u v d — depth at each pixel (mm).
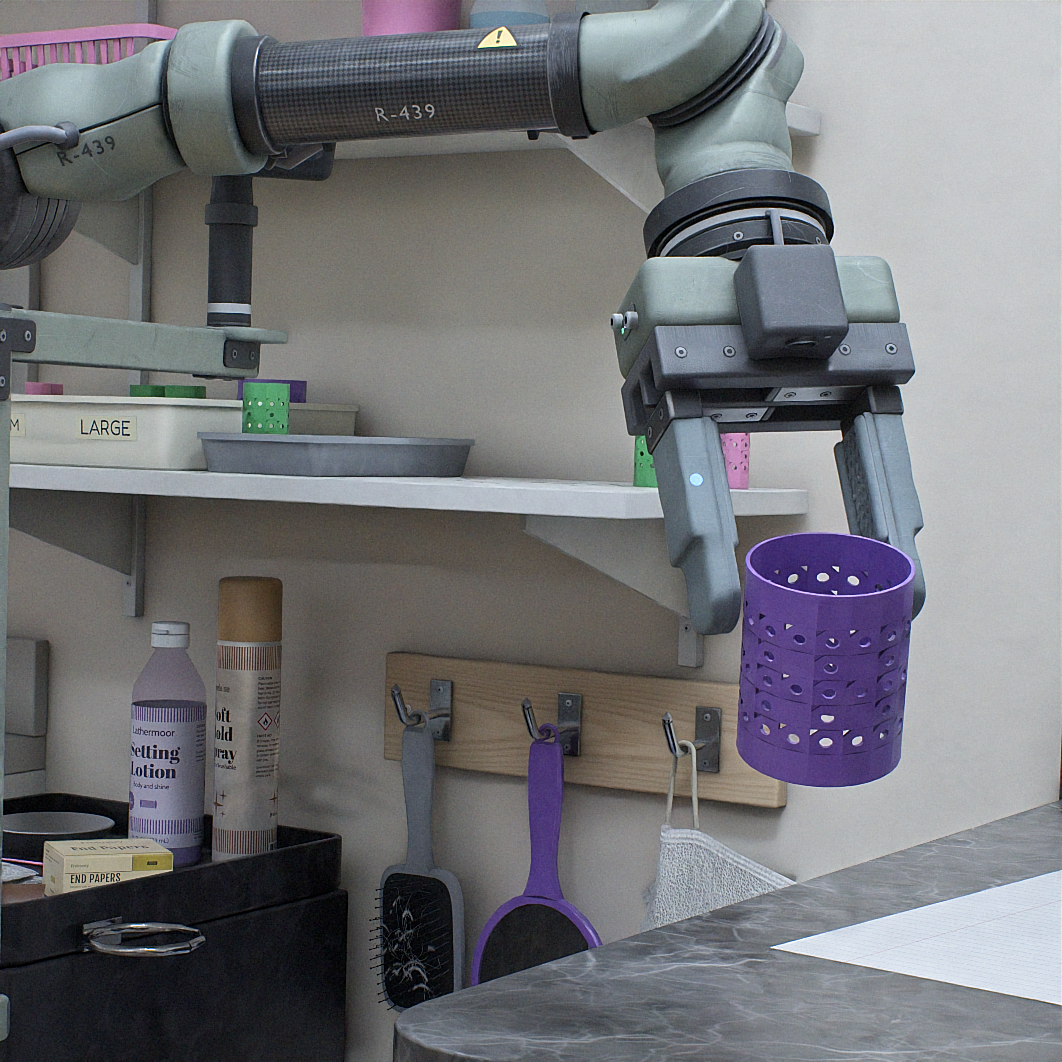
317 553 2019
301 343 2025
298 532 2030
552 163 1880
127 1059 1727
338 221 2000
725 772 1783
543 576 1892
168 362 1424
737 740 816
